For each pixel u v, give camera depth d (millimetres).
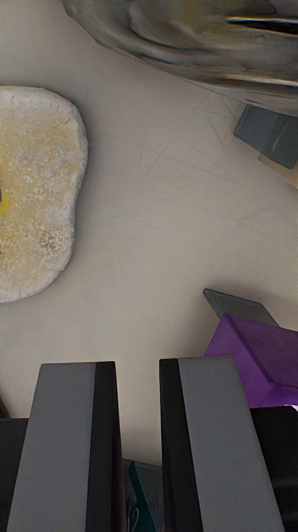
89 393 55
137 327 260
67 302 248
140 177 235
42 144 211
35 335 251
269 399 191
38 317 248
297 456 52
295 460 51
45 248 226
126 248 245
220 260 256
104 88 219
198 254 253
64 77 214
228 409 52
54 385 56
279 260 263
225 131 235
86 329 255
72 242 228
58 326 252
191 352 271
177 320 263
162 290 256
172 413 52
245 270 261
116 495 50
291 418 57
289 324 277
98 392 55
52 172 215
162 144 232
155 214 242
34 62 210
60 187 218
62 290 246
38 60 210
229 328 225
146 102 224
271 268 263
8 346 250
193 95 227
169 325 263
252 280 264
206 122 232
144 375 270
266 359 207
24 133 207
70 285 246
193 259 254
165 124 229
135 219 241
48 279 230
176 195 241
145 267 250
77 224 237
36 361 256
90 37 211
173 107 227
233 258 257
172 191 240
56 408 52
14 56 207
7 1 199
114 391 58
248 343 213
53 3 203
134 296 254
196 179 240
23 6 201
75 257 242
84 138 215
